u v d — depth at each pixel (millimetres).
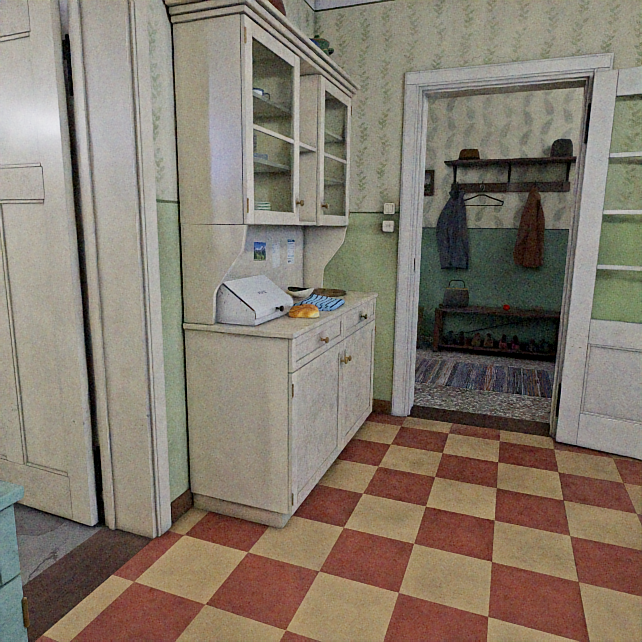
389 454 2854
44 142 1873
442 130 5134
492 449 2932
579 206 2843
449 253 5160
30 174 1929
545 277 5022
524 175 4935
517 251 4972
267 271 2794
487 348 4998
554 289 5011
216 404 2142
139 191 1821
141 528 2078
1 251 2068
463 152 4887
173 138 1989
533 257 4901
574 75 2746
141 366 1933
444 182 5212
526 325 5162
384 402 3456
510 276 5137
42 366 2103
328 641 1566
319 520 2208
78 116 1840
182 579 1832
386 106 3128
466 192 5137
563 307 2988
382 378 3440
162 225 1967
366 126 3192
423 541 2069
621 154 2648
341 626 1625
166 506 2098
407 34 3014
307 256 3250
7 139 1964
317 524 2178
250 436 2107
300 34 2158
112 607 1695
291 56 2195
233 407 2113
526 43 2802
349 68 3169
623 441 2837
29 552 1973
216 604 1713
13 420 2217
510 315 5201
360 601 1734
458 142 5099
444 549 2019
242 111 1875
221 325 2079
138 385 1954
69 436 2089
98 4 1730
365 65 3131
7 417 2229
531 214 4777
